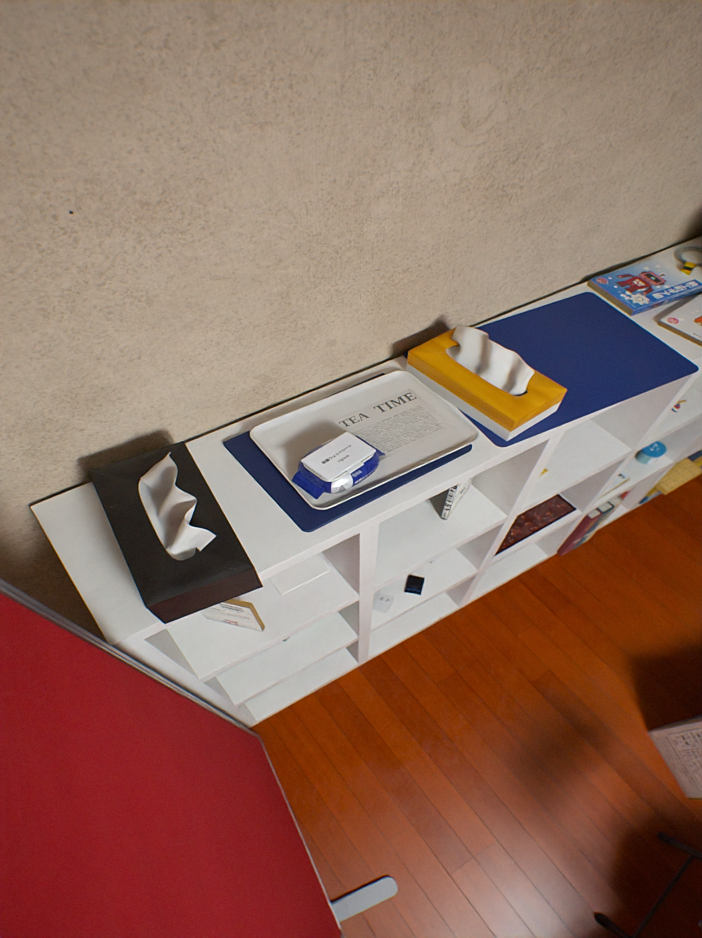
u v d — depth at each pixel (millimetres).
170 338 809
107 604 819
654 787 1683
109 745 543
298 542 877
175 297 759
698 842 1605
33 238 608
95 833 433
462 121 768
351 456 898
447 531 1306
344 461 892
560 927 1497
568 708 1810
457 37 671
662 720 1790
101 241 648
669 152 1054
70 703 502
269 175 689
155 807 584
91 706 546
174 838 595
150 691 779
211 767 918
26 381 744
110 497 820
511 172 890
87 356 762
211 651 1147
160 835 561
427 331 1116
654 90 906
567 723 1785
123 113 559
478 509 1339
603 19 753
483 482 1330
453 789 1680
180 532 758
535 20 704
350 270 882
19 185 562
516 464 1175
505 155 855
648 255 1324
